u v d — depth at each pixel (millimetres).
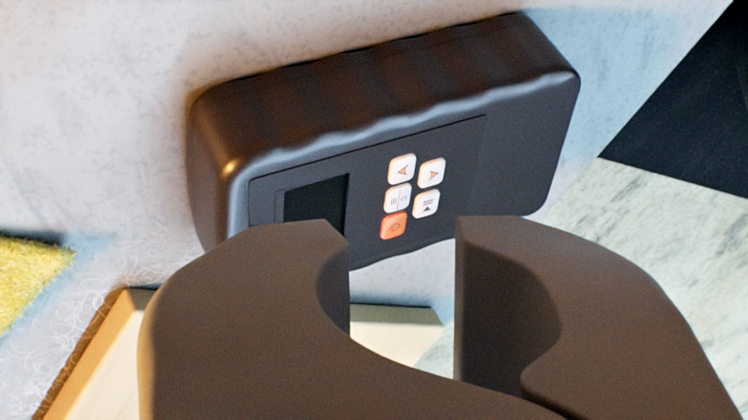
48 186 289
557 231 177
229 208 281
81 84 269
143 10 261
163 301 142
